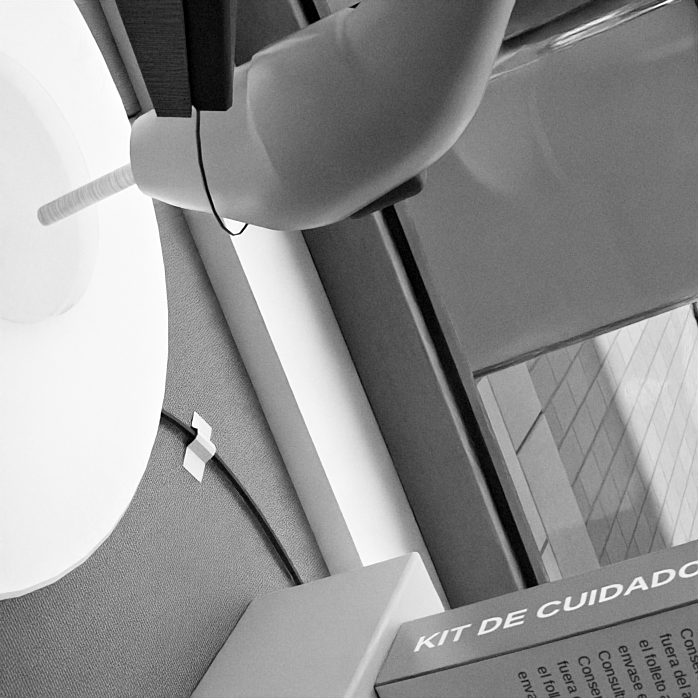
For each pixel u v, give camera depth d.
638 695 0.534
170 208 0.742
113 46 0.736
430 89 0.432
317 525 0.782
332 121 0.439
